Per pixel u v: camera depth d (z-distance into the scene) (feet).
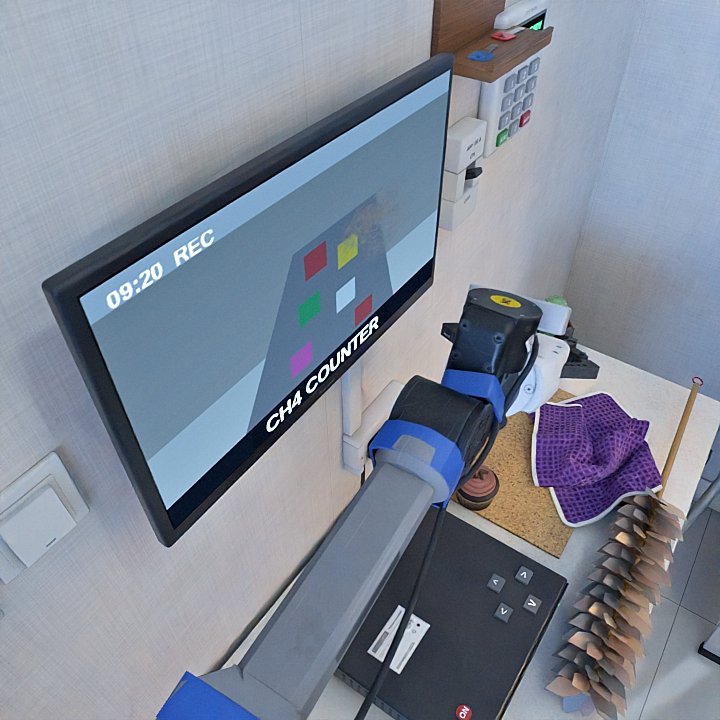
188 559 2.019
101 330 1.062
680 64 3.971
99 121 1.121
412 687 2.294
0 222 1.043
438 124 1.788
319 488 2.696
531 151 3.230
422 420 1.358
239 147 1.449
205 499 1.567
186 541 1.964
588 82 3.592
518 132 2.955
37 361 1.222
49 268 1.160
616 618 2.463
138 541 1.749
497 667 2.341
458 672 2.330
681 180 4.402
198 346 1.299
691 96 4.044
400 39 1.814
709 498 4.138
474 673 2.326
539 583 2.580
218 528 2.102
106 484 1.540
